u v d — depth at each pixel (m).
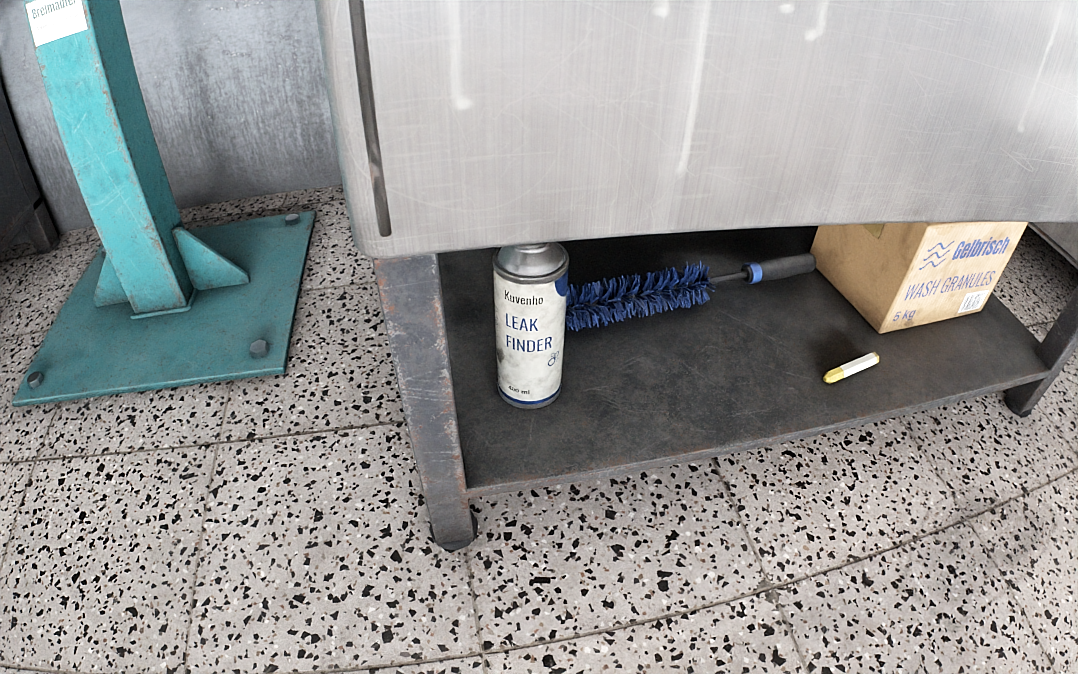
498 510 0.618
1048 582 0.530
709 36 0.274
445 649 0.501
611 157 0.313
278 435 0.675
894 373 0.651
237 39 0.898
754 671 0.489
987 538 0.584
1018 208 0.409
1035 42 0.297
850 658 0.492
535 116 0.288
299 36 0.928
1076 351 0.855
